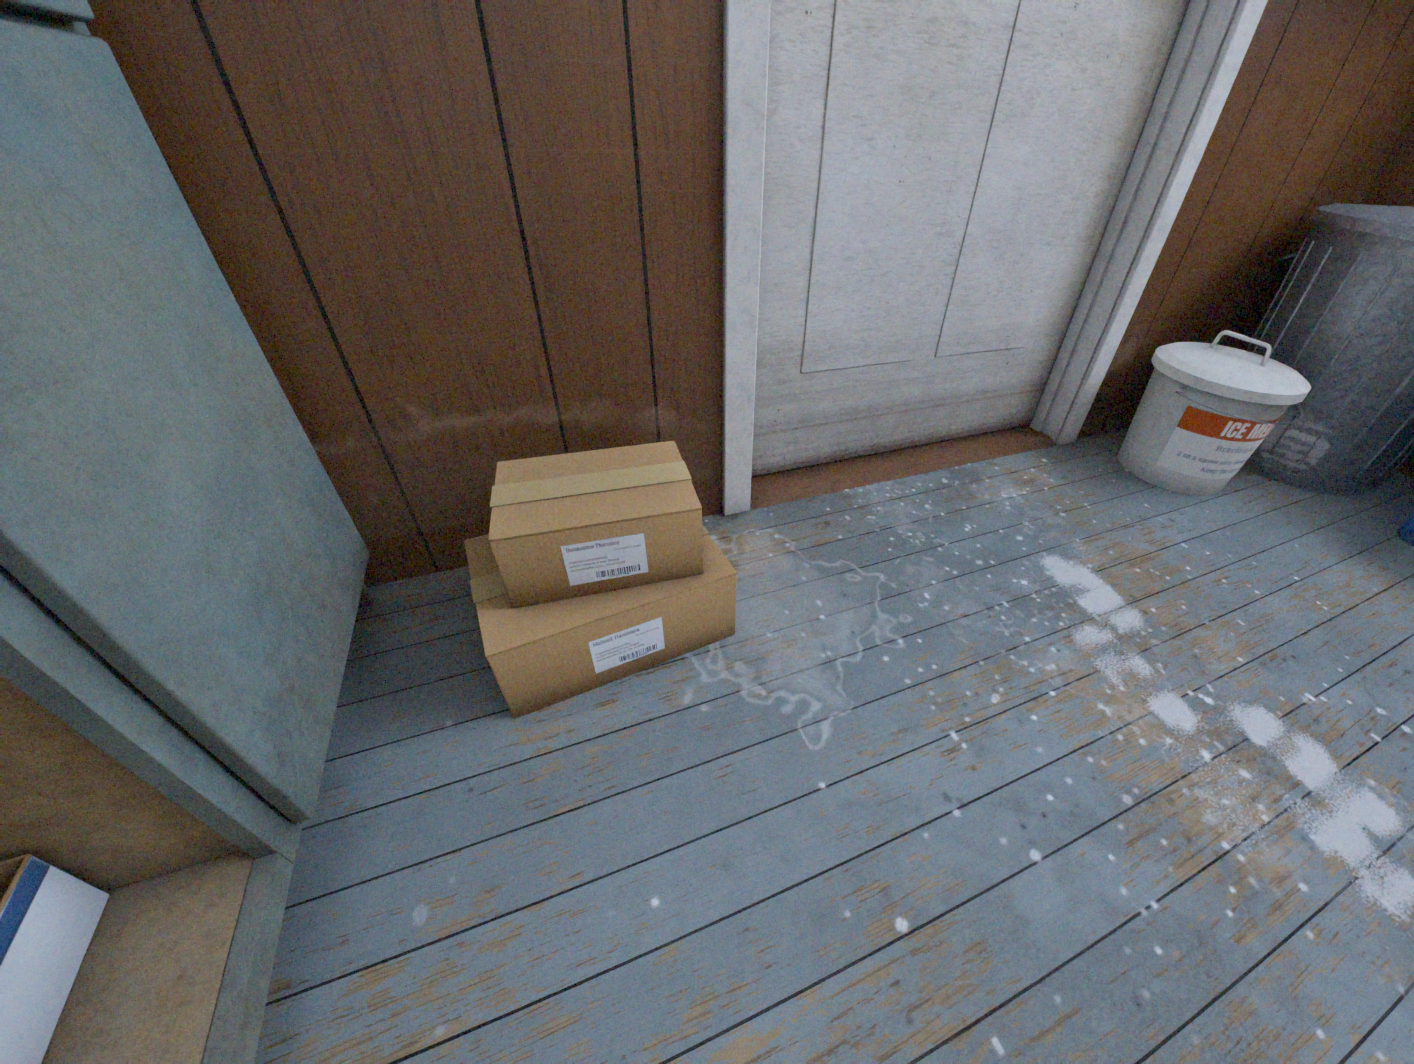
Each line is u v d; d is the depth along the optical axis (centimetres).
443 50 54.0
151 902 41.3
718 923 52.1
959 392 123.9
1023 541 103.0
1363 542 106.7
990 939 51.6
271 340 63.0
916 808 61.8
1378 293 99.6
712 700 72.6
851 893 54.6
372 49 51.9
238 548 46.3
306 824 57.7
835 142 81.1
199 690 37.8
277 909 43.0
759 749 67.1
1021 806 62.2
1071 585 93.4
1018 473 123.5
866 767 65.6
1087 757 67.4
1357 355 105.5
